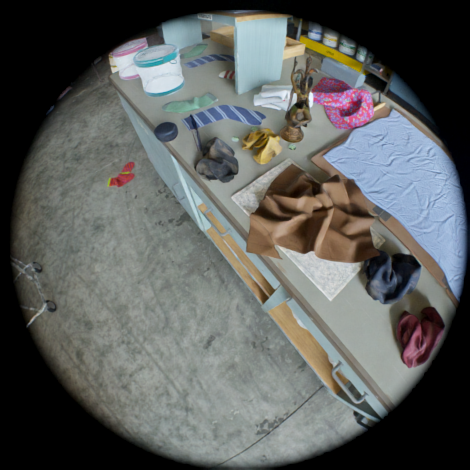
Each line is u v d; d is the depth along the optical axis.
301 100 0.516
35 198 1.648
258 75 0.721
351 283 0.439
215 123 0.670
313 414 0.986
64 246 1.432
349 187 0.530
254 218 0.487
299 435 0.941
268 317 1.214
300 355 1.121
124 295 1.279
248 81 0.718
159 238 1.445
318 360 0.979
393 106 0.732
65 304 1.250
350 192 0.526
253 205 0.524
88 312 1.231
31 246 1.438
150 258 1.383
